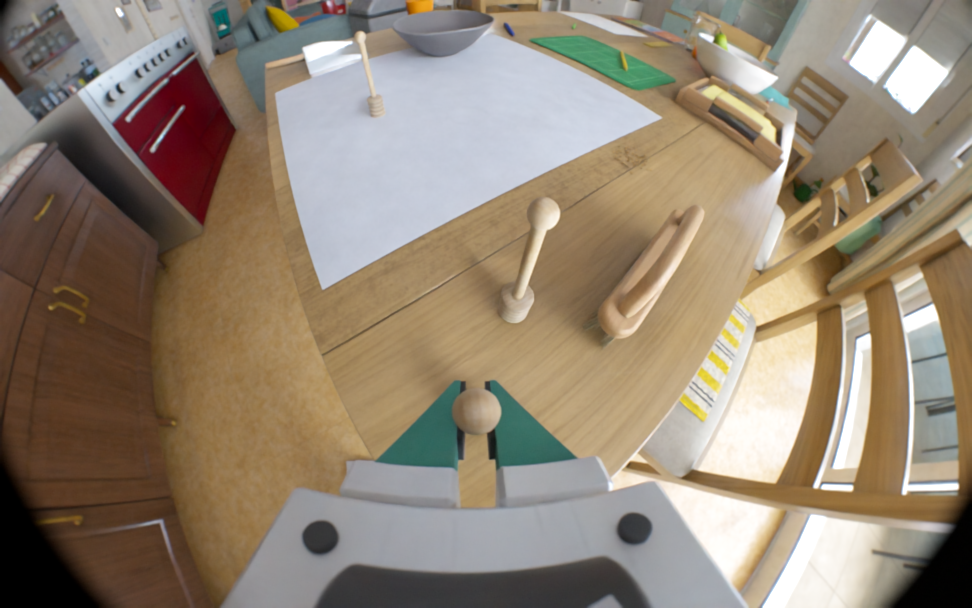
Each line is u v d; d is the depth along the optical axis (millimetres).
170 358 673
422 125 309
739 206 271
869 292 235
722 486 251
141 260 685
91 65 893
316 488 556
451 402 85
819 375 257
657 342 176
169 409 562
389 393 149
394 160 270
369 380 153
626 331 142
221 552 337
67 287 285
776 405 719
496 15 722
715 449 657
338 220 222
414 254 208
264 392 699
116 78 471
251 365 743
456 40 393
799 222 1383
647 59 580
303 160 268
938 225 395
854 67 885
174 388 613
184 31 896
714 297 198
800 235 1305
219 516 410
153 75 695
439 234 221
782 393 744
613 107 373
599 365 167
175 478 427
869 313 220
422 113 326
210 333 775
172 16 1724
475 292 194
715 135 372
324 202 233
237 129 1616
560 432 142
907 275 173
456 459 63
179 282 872
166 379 621
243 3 3281
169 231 908
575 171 276
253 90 1374
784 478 184
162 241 910
